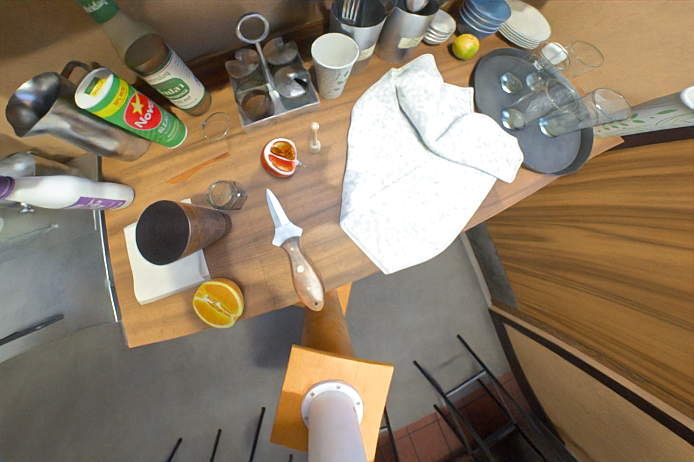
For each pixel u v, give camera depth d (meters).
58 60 0.266
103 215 0.451
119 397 0.920
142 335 0.289
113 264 0.320
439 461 0.841
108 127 0.282
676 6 0.310
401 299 1.080
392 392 0.940
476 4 0.405
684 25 0.309
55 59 0.263
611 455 0.664
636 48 0.341
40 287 0.399
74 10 0.221
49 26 0.224
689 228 0.383
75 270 0.412
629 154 0.403
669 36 0.318
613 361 0.556
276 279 0.318
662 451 0.549
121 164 0.371
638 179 0.409
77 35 0.249
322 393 0.310
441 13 0.410
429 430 0.877
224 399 0.932
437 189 0.348
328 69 0.301
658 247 0.419
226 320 0.269
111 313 0.380
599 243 0.507
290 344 1.024
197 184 0.360
